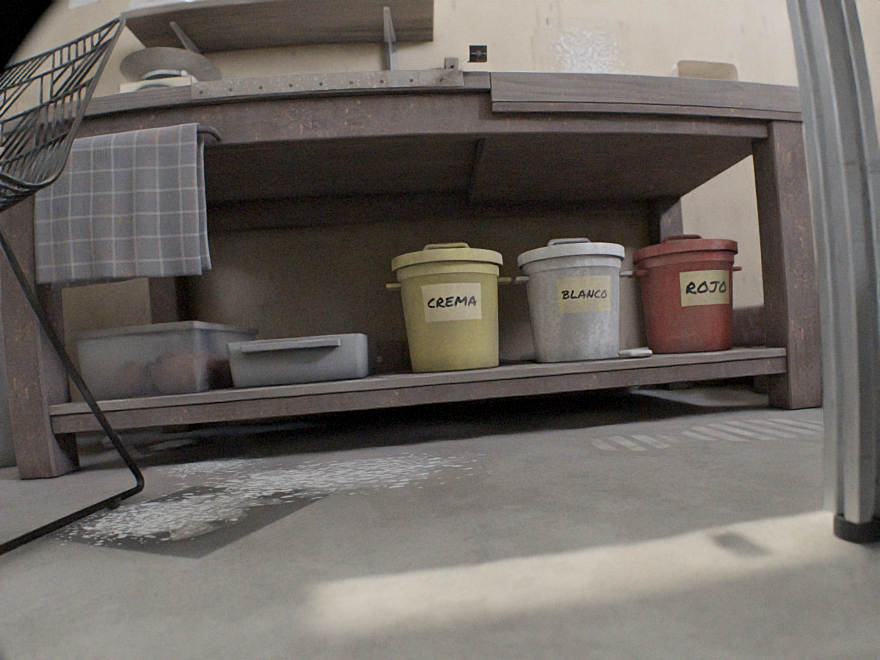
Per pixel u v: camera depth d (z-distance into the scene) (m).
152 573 0.469
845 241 0.415
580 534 0.520
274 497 0.739
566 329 1.198
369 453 1.034
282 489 0.784
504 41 1.760
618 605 0.373
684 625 0.337
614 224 1.851
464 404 1.798
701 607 0.358
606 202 1.791
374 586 0.432
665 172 1.506
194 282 1.643
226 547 0.539
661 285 1.268
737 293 1.937
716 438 0.937
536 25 1.774
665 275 1.256
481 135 1.060
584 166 1.414
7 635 0.328
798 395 1.176
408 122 1.024
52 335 0.652
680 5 1.852
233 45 1.590
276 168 1.360
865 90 0.407
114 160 0.881
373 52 1.694
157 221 0.906
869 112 0.408
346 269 1.718
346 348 1.089
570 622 0.355
